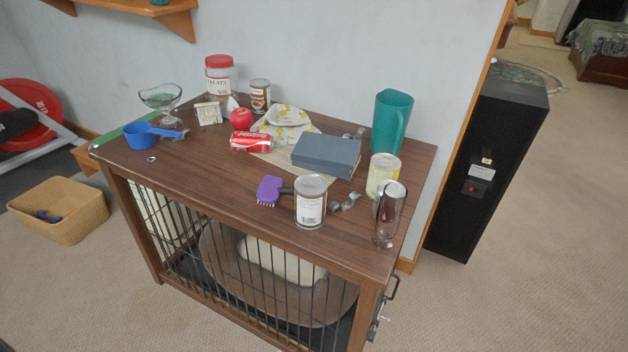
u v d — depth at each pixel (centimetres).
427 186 118.2
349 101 114.1
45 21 174.5
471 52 88.2
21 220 152.2
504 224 174.4
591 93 328.0
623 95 327.0
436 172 113.3
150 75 157.8
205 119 108.7
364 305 73.0
